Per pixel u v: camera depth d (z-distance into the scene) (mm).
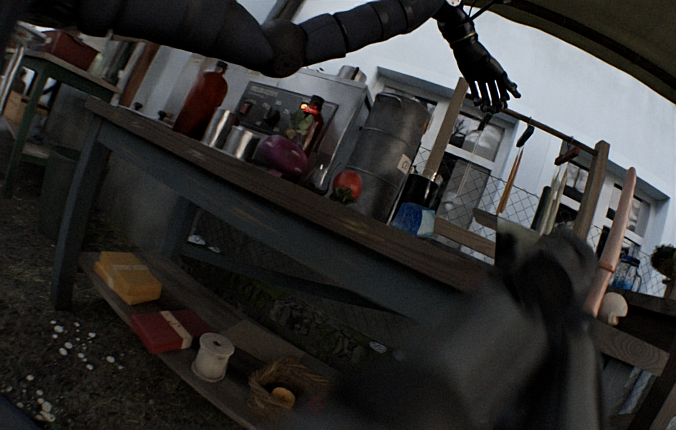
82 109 1975
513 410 79
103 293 696
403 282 424
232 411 547
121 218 1612
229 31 311
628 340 282
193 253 1195
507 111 763
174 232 1183
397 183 673
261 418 566
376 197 651
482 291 51
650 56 792
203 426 645
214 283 1391
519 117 754
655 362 260
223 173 480
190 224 1231
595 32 907
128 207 1602
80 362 586
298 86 767
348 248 452
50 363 506
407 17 405
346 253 452
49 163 963
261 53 361
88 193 719
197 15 273
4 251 712
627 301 472
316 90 751
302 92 761
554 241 61
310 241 469
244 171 468
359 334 1304
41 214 982
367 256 443
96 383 562
